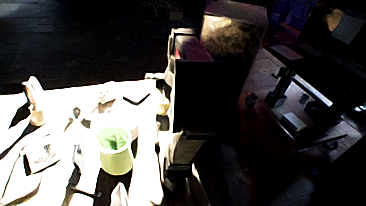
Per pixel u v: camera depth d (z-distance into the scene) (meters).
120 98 0.889
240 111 2.001
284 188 1.443
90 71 2.246
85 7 3.664
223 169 1.507
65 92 0.856
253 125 1.876
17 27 2.840
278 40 3.418
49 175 0.589
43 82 2.031
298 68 1.406
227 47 1.634
